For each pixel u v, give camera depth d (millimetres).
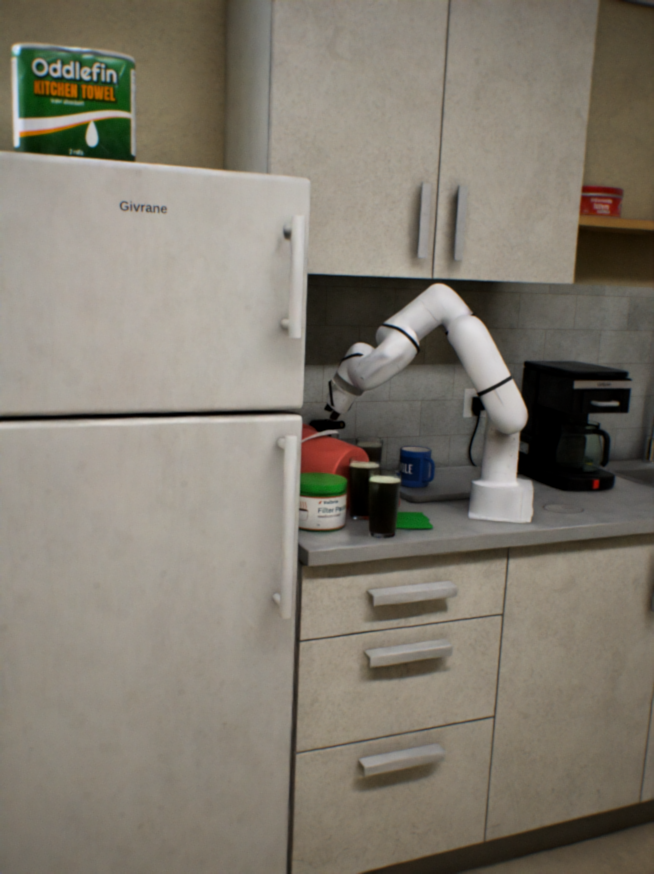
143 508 1609
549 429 2534
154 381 1571
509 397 1953
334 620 1896
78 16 1998
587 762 2277
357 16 1912
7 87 1970
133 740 1692
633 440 2872
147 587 1642
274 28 1849
